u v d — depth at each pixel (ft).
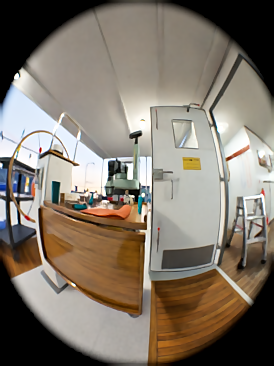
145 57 1.762
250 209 2.467
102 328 0.561
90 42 0.884
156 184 3.074
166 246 2.727
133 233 0.839
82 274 0.831
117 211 1.085
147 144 8.136
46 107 2.474
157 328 0.671
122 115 4.803
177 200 2.849
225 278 1.223
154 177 2.970
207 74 1.655
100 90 3.000
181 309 1.019
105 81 2.616
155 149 3.228
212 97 2.260
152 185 3.081
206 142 2.789
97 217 0.994
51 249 0.955
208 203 2.555
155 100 3.726
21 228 1.414
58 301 0.633
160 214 2.923
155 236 2.863
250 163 2.541
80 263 0.856
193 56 1.267
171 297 1.484
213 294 0.990
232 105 2.086
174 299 1.391
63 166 1.949
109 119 5.031
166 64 1.918
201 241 2.435
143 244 0.749
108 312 1.016
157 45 1.277
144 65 2.078
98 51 1.311
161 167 3.102
